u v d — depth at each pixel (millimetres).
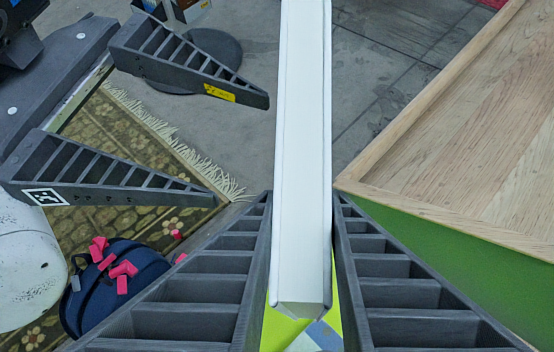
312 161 140
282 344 547
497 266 467
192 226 1619
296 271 128
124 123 1984
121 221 1659
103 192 232
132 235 1617
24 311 319
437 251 532
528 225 477
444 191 568
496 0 2342
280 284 127
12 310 309
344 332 100
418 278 100
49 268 308
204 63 282
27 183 227
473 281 520
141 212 1677
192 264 103
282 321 565
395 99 1940
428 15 2299
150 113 2016
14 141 244
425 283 92
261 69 2145
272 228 132
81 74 281
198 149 1857
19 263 286
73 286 1035
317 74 151
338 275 116
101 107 2063
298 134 144
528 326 498
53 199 240
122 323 82
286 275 128
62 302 1076
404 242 574
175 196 233
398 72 2047
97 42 286
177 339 86
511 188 527
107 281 1057
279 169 138
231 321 84
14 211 310
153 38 293
